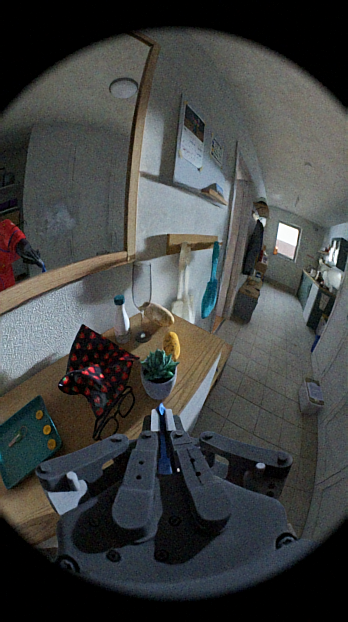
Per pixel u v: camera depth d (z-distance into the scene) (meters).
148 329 0.536
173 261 0.728
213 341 0.517
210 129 0.531
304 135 0.549
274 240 4.606
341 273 1.915
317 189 1.384
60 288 0.329
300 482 0.539
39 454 0.145
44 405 0.220
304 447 0.794
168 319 0.525
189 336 0.528
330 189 1.084
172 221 0.619
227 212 1.110
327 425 0.758
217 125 0.572
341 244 1.641
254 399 1.335
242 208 1.818
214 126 0.557
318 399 0.993
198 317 1.264
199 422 1.151
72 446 0.194
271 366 1.719
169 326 0.564
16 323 0.233
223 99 0.478
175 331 0.543
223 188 0.890
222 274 1.429
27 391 0.242
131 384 0.349
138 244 0.516
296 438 0.899
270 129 0.781
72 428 0.224
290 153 1.000
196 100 0.368
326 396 1.006
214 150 0.638
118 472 0.061
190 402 0.381
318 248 3.422
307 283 3.311
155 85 0.214
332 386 0.959
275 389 1.419
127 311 0.581
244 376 1.590
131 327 0.534
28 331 0.268
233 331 2.305
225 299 2.455
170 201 0.562
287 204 3.085
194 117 0.412
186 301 0.827
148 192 0.457
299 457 0.734
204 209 0.801
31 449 0.143
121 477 0.059
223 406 1.284
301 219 3.517
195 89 0.318
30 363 0.284
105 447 0.060
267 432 1.023
